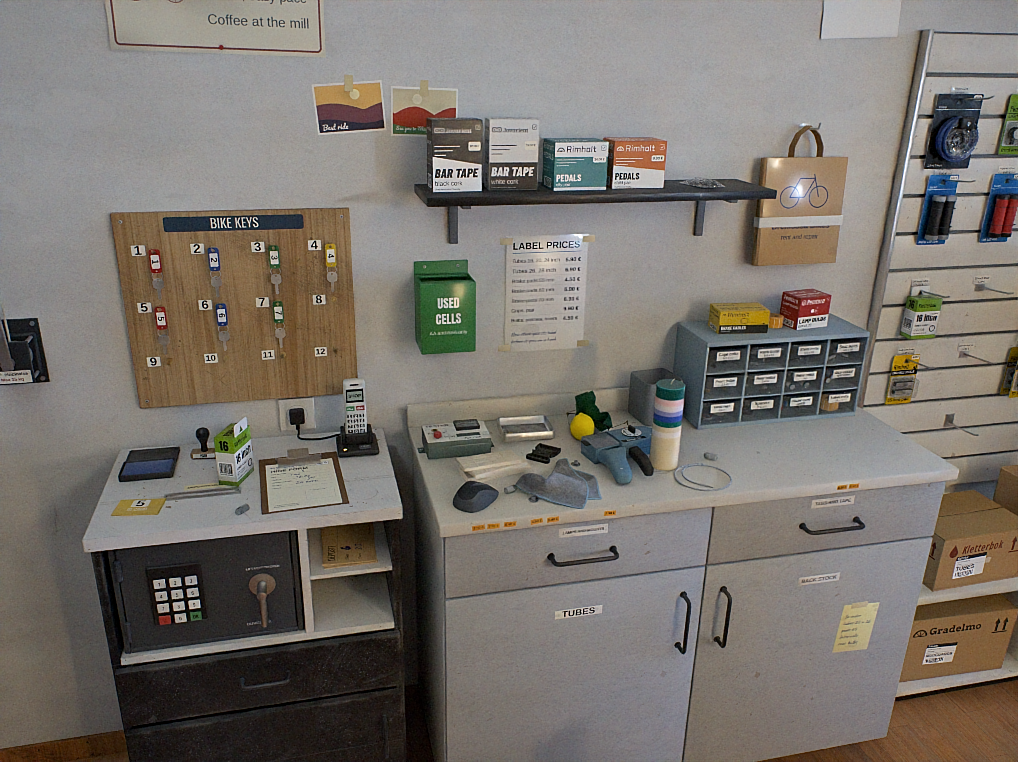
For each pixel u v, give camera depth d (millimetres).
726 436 2080
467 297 1927
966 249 2296
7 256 1764
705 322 2185
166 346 1892
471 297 1929
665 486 1831
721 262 2167
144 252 1809
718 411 2104
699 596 1911
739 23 1955
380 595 1934
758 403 2124
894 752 2305
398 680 1882
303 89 1784
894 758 2286
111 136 1730
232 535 1661
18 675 2114
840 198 2126
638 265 2114
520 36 1850
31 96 1671
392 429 2115
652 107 1977
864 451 2014
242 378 1959
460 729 1884
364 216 1909
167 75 1714
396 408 2097
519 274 2045
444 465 1906
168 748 1802
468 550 1718
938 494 1972
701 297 2189
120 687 1721
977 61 2101
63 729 2200
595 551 1796
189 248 1828
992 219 2253
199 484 1802
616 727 1996
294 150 1823
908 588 2061
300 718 1856
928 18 2061
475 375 2116
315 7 1732
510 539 1733
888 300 2296
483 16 1817
